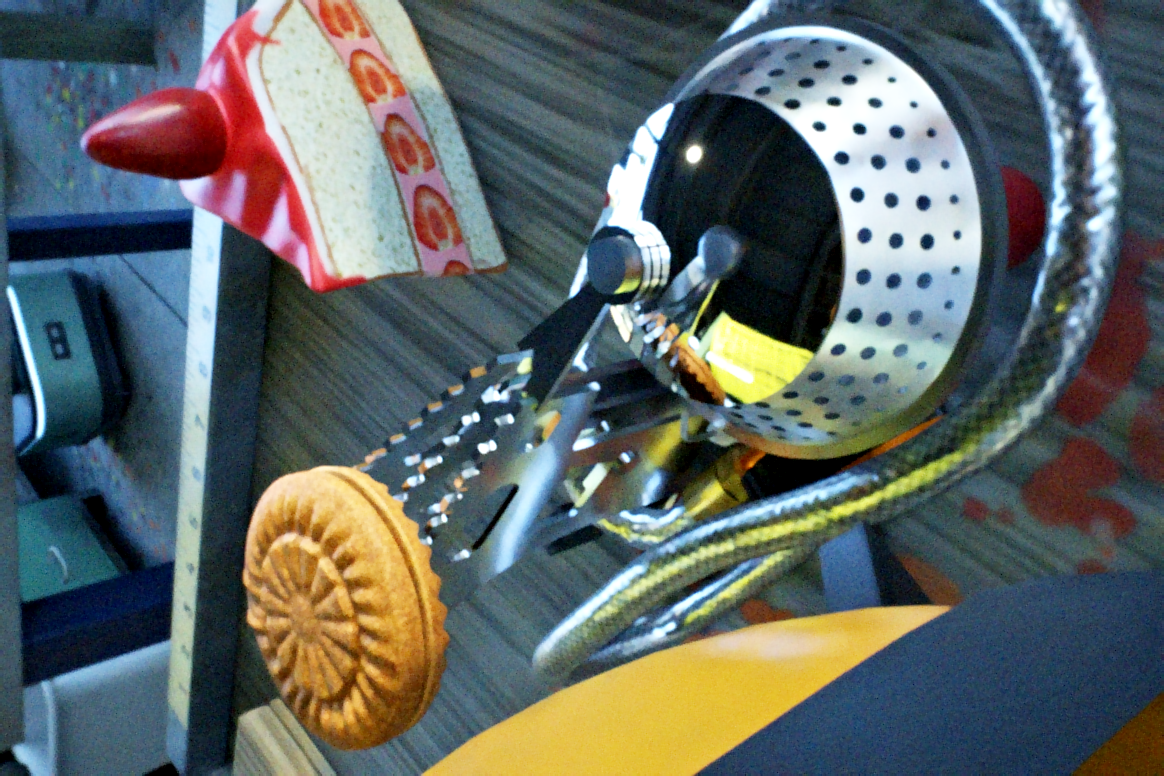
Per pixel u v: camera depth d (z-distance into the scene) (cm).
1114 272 12.5
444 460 15.7
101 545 292.6
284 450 42.5
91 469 315.0
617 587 18.8
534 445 15.6
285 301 40.2
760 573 23.0
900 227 12.6
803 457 15.4
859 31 13.5
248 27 26.5
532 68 27.9
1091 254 12.3
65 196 289.6
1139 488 18.4
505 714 34.2
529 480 16.4
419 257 27.6
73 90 271.1
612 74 25.8
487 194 30.2
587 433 18.4
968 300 13.0
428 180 28.6
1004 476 20.2
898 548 22.2
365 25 29.4
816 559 23.9
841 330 12.9
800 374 13.2
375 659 15.1
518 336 30.3
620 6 25.3
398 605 14.9
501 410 15.0
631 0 25.0
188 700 49.5
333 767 44.4
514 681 33.5
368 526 15.2
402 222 27.5
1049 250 12.6
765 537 16.1
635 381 19.4
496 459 15.1
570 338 13.4
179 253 240.3
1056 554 19.7
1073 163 12.3
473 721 35.7
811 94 13.0
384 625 14.9
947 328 13.2
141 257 257.3
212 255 39.1
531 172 28.6
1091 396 18.6
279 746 44.5
